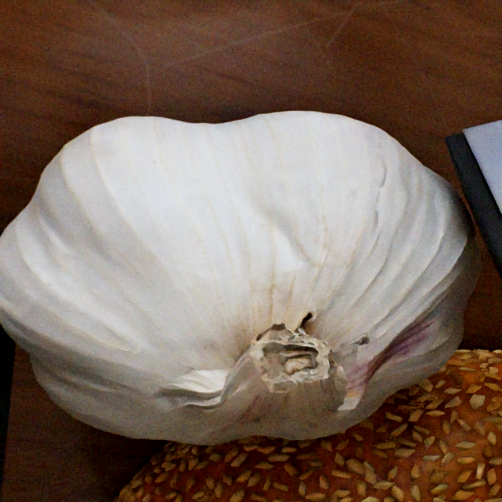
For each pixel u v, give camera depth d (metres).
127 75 0.102
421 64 0.110
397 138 0.117
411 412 0.124
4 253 0.088
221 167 0.086
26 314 0.084
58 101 0.103
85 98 0.103
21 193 0.110
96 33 0.098
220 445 0.129
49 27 0.097
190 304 0.081
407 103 0.113
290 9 0.101
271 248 0.082
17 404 0.136
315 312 0.081
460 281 0.096
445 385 0.128
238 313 0.081
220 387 0.081
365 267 0.083
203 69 0.104
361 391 0.086
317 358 0.072
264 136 0.088
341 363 0.074
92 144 0.087
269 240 0.082
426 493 0.117
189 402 0.083
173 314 0.081
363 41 0.106
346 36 0.105
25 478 0.149
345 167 0.085
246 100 0.108
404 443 0.120
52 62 0.099
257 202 0.083
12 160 0.107
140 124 0.089
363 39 0.106
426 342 0.093
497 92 0.115
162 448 0.152
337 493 0.116
